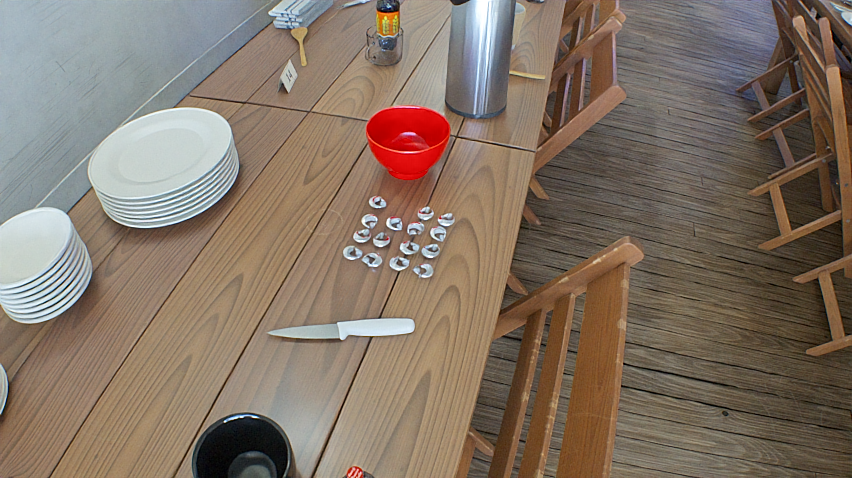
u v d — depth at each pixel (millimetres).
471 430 1328
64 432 631
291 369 713
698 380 1528
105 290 802
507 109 1155
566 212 2046
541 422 759
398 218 901
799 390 1480
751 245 1929
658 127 2479
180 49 2540
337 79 1244
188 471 607
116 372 702
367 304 790
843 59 2249
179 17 2459
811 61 1518
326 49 1357
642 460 1361
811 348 1568
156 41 2351
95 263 842
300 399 682
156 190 840
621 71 2867
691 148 2367
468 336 752
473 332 756
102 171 880
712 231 1981
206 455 562
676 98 2686
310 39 1403
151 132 973
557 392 783
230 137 934
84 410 656
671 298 1753
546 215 2034
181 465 612
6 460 594
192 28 2583
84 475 592
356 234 873
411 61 1306
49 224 755
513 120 1125
